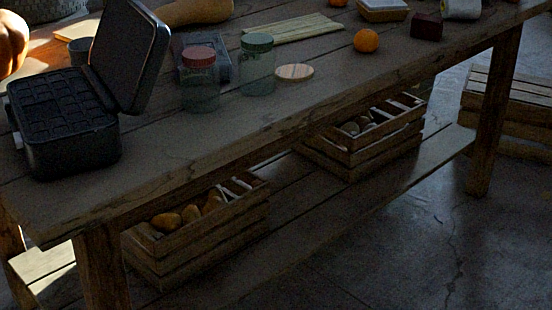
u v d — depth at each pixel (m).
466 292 1.891
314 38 1.540
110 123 1.010
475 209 2.256
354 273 1.967
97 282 1.097
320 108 1.260
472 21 1.690
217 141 1.118
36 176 0.990
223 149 1.106
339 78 1.348
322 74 1.363
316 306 1.843
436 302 1.856
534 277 1.942
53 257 1.666
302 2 1.773
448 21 1.680
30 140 0.966
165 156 1.074
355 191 1.960
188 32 1.460
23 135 0.974
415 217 2.214
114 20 1.127
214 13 1.564
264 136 1.171
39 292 1.548
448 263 2.006
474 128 2.766
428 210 2.249
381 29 1.606
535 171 2.476
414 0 1.824
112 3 1.150
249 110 1.218
